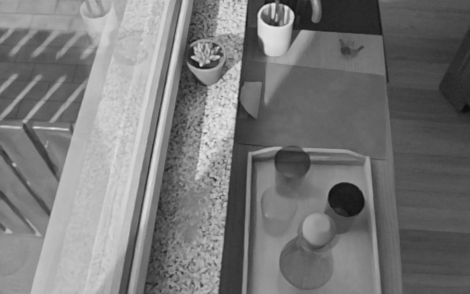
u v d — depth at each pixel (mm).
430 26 2362
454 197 1911
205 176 962
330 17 2384
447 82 2067
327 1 2439
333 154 1040
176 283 858
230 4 1191
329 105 1159
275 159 1069
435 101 2140
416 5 2433
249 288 946
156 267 873
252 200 1038
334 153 1036
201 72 1010
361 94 1174
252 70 1212
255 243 991
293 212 1023
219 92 1060
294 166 1076
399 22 2375
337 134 1119
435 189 1930
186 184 953
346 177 1062
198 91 1062
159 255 884
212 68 1010
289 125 1132
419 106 2127
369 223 995
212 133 1010
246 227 977
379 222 1016
